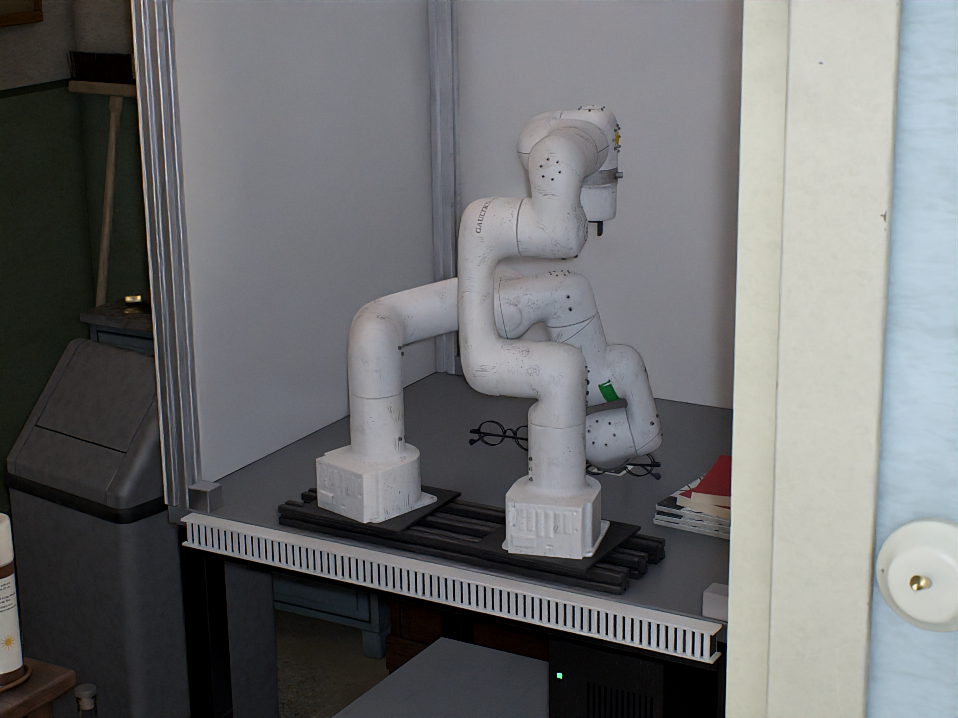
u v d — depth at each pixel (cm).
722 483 268.7
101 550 327.7
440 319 271.7
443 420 318.2
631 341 328.5
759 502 114.7
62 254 458.5
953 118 102.5
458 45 331.1
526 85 326.2
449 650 353.9
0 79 431.9
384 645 403.9
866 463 109.2
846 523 110.8
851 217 105.7
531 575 250.4
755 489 114.6
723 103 308.1
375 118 317.3
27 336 451.1
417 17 325.1
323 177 305.7
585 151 241.2
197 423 277.4
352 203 314.4
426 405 326.7
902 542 109.1
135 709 333.0
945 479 108.2
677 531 266.2
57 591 339.7
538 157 238.5
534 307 258.4
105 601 330.5
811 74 104.8
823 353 108.7
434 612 379.2
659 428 264.9
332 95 304.9
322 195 306.1
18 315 447.3
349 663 402.5
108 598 329.7
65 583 337.4
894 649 112.7
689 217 316.6
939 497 108.7
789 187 107.2
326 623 423.1
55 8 445.2
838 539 111.3
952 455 107.6
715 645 235.9
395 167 325.1
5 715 219.2
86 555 331.0
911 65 103.0
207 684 286.8
